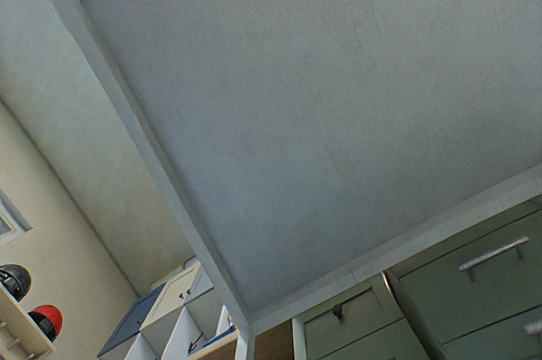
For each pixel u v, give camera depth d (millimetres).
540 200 613
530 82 497
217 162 555
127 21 492
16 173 2199
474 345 458
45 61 2254
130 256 2706
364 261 574
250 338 592
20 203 2132
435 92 506
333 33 486
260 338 880
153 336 1729
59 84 2297
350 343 659
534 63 489
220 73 510
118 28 496
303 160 548
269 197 570
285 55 498
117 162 2457
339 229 584
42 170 2405
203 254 570
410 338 586
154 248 2673
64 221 2396
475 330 476
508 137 523
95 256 2539
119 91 490
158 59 507
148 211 2572
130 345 1753
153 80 517
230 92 519
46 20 2175
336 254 599
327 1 473
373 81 505
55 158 2467
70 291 2203
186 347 1519
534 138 522
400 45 487
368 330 657
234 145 545
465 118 516
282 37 491
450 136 526
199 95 522
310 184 560
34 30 2197
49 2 2141
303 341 744
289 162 550
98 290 2430
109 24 495
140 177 2487
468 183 548
